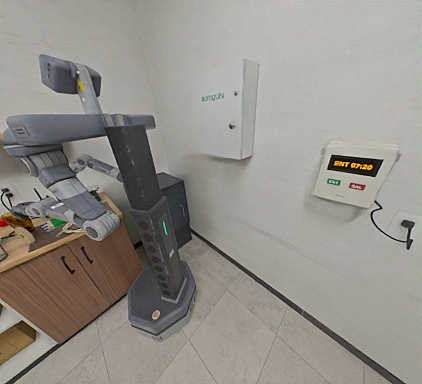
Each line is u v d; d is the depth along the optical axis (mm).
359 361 895
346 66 530
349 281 790
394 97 482
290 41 611
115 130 542
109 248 1033
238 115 736
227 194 1222
